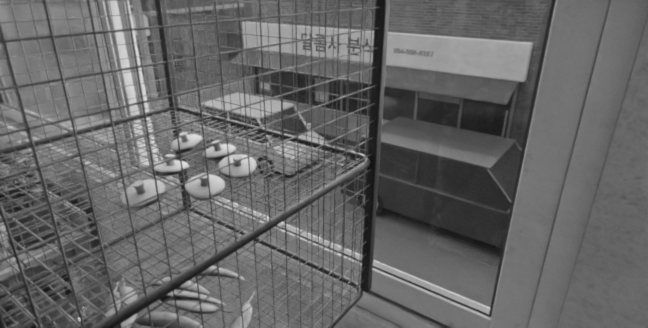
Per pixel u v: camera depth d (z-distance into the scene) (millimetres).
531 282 526
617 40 388
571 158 445
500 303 562
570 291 479
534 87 453
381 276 675
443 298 619
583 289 469
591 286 463
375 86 462
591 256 452
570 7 406
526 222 504
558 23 416
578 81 423
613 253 438
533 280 523
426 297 635
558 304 508
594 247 447
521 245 517
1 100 1592
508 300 553
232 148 501
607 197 424
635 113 387
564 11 410
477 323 595
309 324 799
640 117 385
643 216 411
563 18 412
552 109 445
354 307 719
